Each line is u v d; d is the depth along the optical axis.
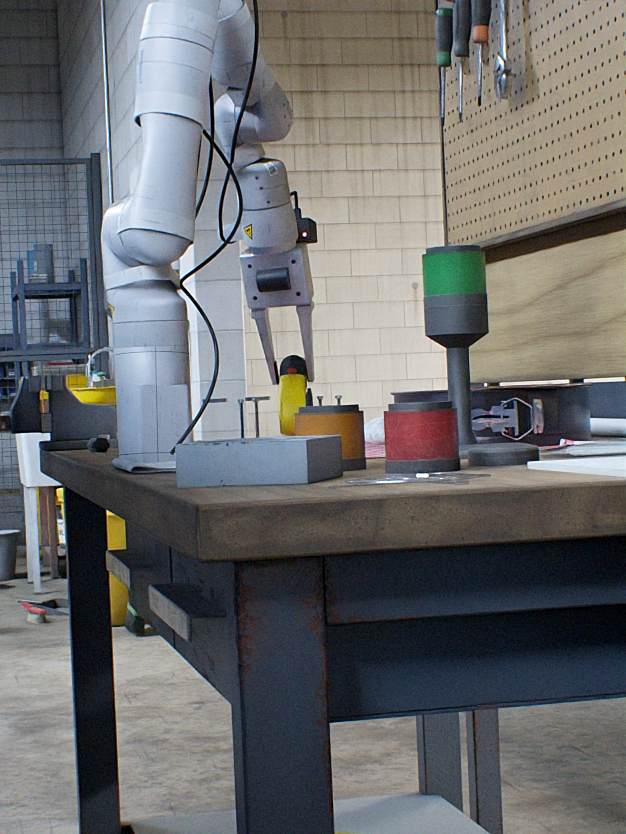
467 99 2.962
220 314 6.998
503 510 1.324
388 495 1.305
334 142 13.255
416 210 13.401
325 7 13.233
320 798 1.340
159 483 1.609
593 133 2.419
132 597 2.162
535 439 2.057
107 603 2.991
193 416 7.146
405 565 1.361
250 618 1.327
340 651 1.403
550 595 1.388
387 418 1.602
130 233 2.056
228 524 1.277
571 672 1.447
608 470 1.417
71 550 2.976
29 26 12.744
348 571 1.351
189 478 1.512
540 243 2.723
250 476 1.497
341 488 1.398
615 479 1.357
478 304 1.867
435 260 1.866
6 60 12.709
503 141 2.791
